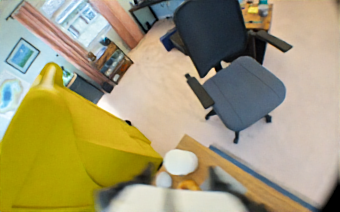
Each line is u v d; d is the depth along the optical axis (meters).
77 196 0.500
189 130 1.222
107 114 1.282
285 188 0.516
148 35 2.886
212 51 0.722
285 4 1.162
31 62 1.715
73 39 1.983
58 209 0.421
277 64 0.972
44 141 0.331
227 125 0.661
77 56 2.158
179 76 1.680
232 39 0.675
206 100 0.591
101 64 2.101
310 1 0.912
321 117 0.550
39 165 0.344
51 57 1.939
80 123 0.629
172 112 1.452
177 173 0.315
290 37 0.973
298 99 0.728
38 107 0.298
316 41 0.756
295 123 0.676
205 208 0.063
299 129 0.637
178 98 1.507
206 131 1.117
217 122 1.099
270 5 0.725
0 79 1.424
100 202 0.085
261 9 0.688
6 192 0.252
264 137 0.790
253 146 0.811
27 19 1.430
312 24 0.830
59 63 2.069
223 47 0.716
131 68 2.495
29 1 1.308
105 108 2.284
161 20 2.971
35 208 0.342
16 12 1.312
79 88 2.153
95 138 0.596
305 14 0.921
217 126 1.080
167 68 1.898
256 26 0.728
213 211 0.059
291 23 1.017
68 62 2.176
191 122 1.255
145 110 1.706
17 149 0.273
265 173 0.655
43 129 0.321
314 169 0.448
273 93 0.573
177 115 1.394
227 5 0.547
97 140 0.548
